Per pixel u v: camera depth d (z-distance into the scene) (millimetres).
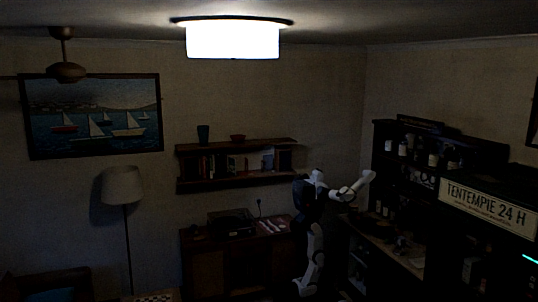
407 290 3023
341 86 4191
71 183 3444
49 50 3145
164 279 3984
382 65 3964
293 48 3878
